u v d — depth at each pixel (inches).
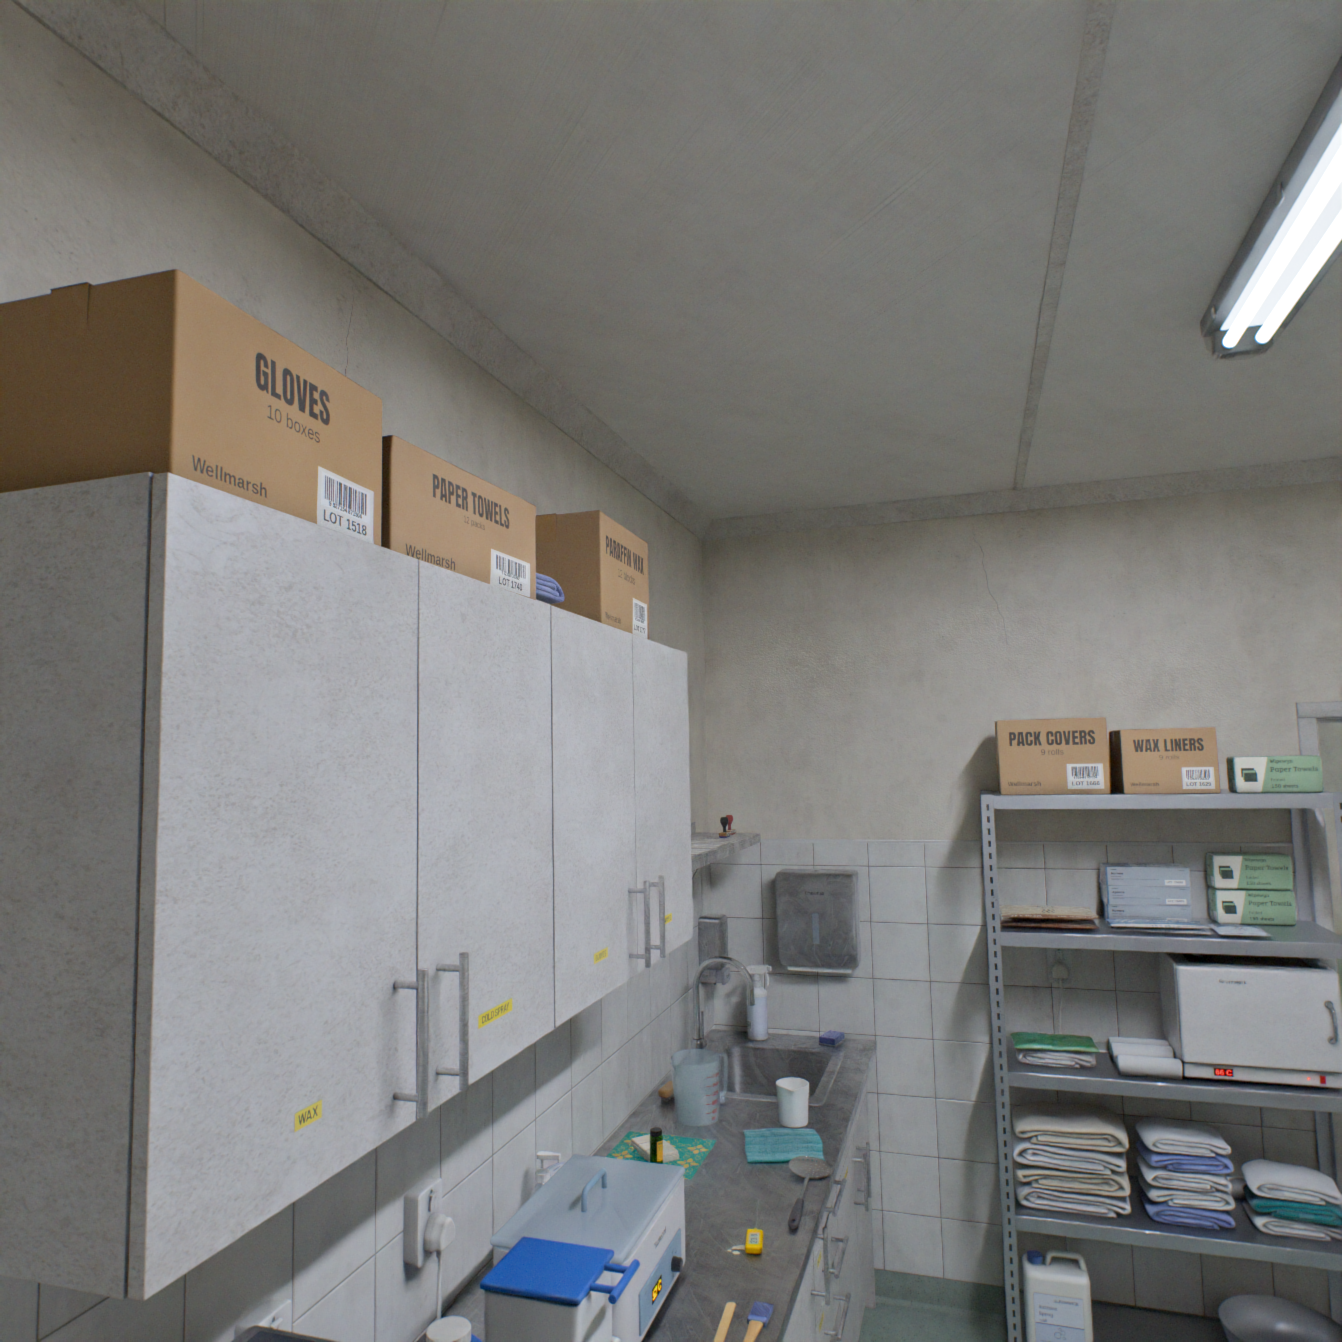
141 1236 30.44
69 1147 31.57
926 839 134.69
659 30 47.69
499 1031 53.12
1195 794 110.44
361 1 45.52
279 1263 53.56
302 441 42.54
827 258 69.96
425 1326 66.84
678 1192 73.27
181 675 32.86
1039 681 131.74
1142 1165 113.92
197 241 51.63
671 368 89.16
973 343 85.18
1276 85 52.74
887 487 130.66
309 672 39.25
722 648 146.37
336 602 41.16
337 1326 57.98
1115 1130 112.73
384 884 43.50
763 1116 105.54
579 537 77.81
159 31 46.85
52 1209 31.58
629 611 83.53
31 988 32.65
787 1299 69.88
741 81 51.41
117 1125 31.03
